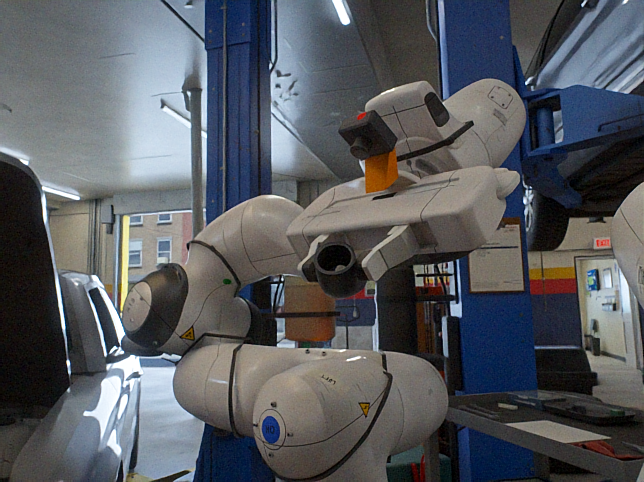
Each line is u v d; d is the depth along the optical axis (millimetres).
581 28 2834
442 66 2604
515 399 1802
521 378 2235
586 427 1447
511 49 2423
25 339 1695
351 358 552
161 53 5811
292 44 5675
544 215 3738
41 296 1605
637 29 2283
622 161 3078
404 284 2397
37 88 6629
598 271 12885
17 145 8792
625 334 10485
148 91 6786
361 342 10726
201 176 6614
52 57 5849
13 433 1456
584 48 2802
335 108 7483
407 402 542
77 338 2273
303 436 459
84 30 5312
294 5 4956
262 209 709
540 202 3732
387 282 2406
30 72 6195
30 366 1761
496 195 428
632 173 3361
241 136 2832
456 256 616
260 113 2963
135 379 3071
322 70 6295
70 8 4930
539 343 9988
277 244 695
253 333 807
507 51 2424
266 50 3046
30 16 5046
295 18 5176
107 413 1692
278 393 482
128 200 12385
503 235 2300
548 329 9978
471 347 2270
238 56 2891
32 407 1895
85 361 2161
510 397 1826
